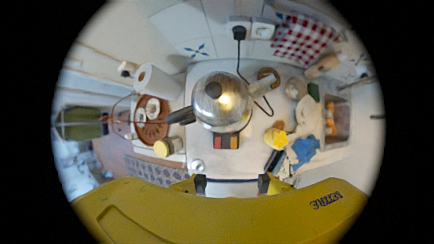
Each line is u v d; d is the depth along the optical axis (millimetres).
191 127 431
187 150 440
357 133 243
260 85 175
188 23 173
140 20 110
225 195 612
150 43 218
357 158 218
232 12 140
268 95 377
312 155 350
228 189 606
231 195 606
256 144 396
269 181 78
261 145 393
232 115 157
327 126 467
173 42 247
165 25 159
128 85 495
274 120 380
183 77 467
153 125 505
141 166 1597
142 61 308
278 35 176
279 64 357
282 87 364
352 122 272
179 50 302
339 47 102
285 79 359
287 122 371
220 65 398
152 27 152
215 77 150
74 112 355
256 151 398
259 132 392
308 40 121
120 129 1635
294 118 359
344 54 94
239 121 185
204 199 51
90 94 484
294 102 360
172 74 521
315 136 347
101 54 135
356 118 252
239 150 407
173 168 1458
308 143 316
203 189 90
